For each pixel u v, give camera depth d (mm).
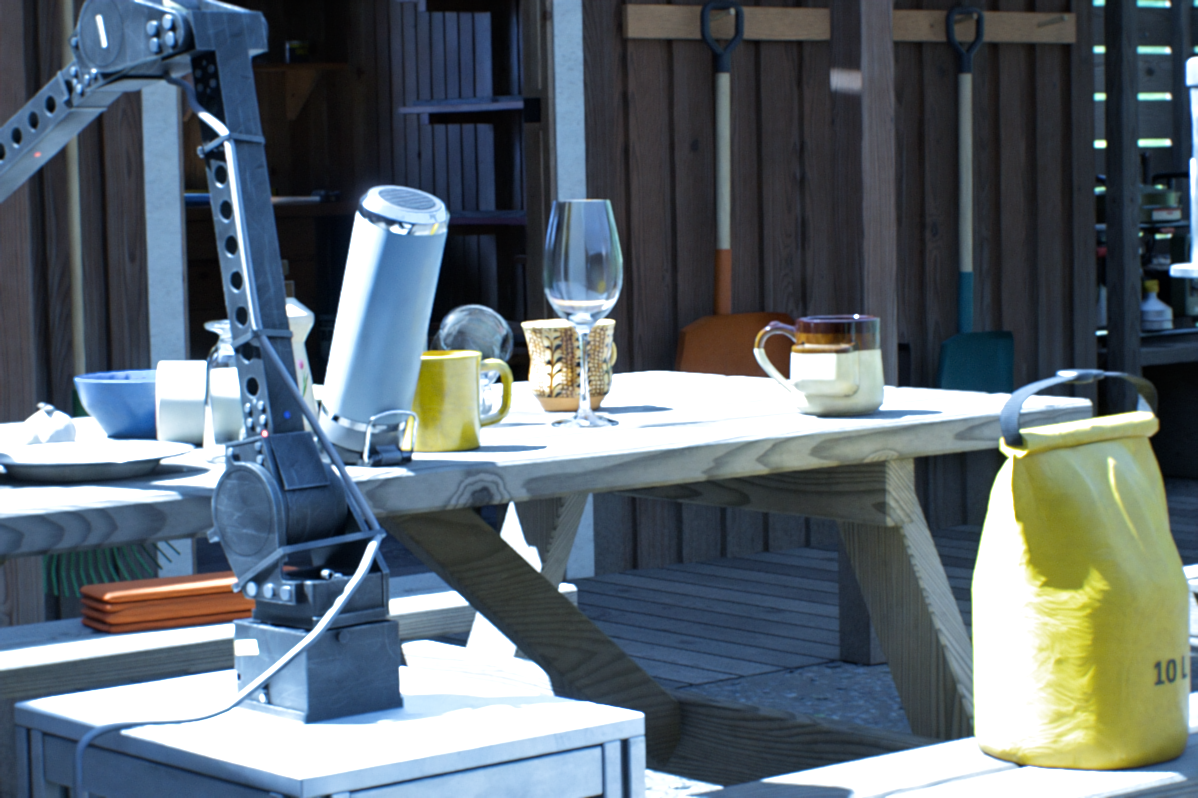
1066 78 8186
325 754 2044
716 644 6132
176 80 2284
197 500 2468
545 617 3152
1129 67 8349
